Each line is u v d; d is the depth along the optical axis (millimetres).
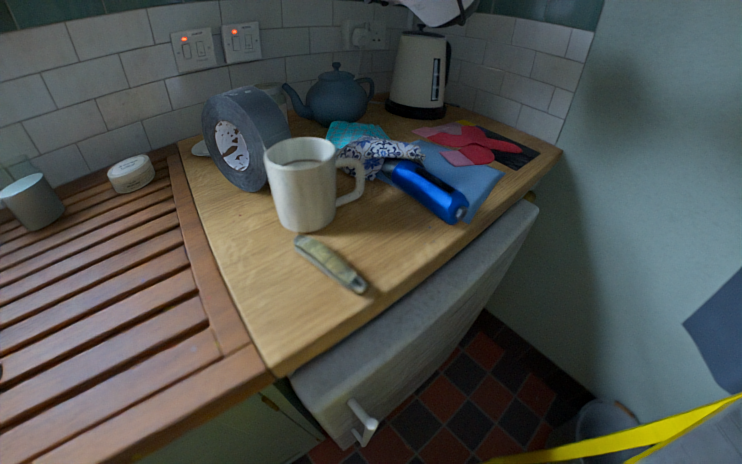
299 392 229
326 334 223
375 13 690
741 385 281
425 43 559
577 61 484
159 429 140
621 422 597
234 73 551
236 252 288
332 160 280
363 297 252
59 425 124
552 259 747
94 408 141
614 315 616
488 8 585
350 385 238
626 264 555
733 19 238
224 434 274
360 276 272
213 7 437
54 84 314
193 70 462
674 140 386
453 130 618
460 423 821
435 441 774
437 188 329
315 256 273
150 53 408
